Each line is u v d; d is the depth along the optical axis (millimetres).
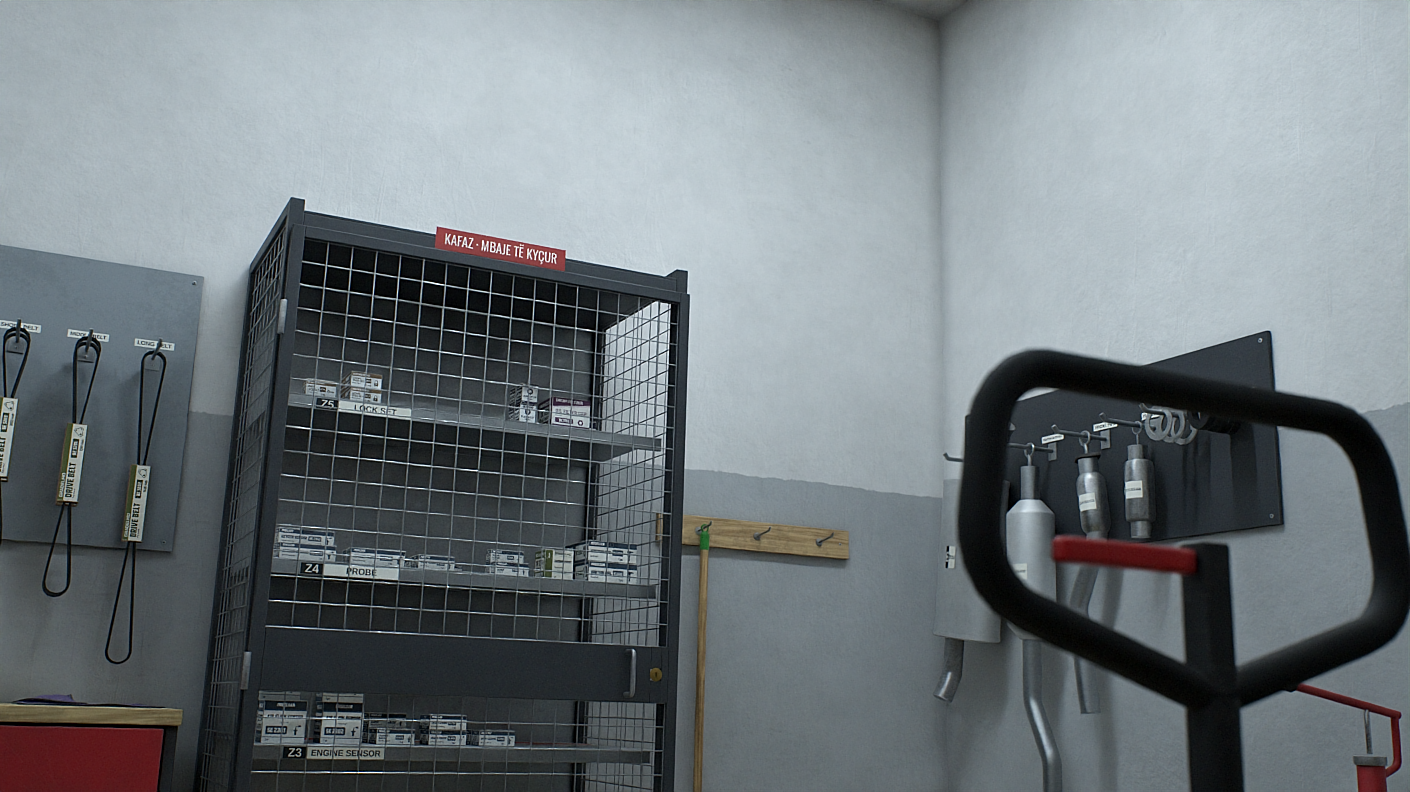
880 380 4075
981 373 4017
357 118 3485
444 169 3567
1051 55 3915
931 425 4129
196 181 3271
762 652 3723
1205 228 3306
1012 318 3921
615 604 3555
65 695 2796
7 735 2437
